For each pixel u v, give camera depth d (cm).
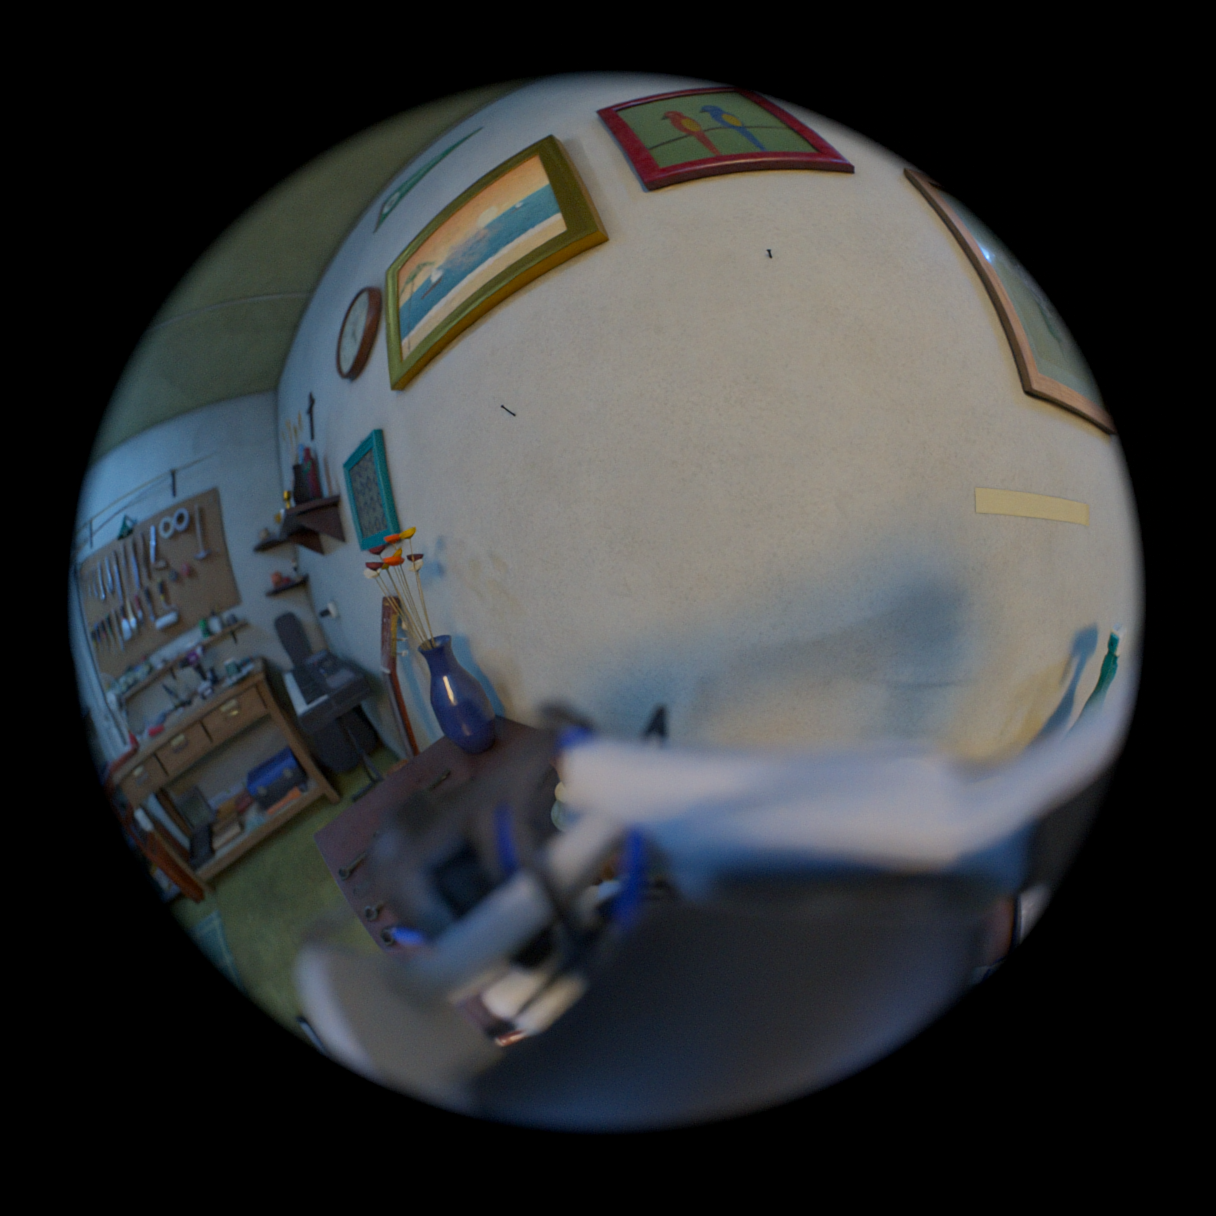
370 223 29.9
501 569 47.8
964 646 20.1
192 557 77.3
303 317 65.2
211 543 89.2
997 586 16.3
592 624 43.0
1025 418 8.0
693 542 32.4
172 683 60.6
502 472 40.9
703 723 40.3
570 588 42.6
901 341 14.0
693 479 29.9
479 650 59.4
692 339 23.9
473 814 7.4
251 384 82.2
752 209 13.0
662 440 29.8
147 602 44.9
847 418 20.5
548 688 53.0
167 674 57.9
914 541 20.9
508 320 31.1
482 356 35.1
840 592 26.5
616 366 28.5
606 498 35.3
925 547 20.4
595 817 6.2
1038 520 10.8
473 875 5.8
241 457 98.8
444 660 49.0
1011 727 16.5
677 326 23.9
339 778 140.9
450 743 57.1
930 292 8.8
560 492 37.8
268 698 98.5
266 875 56.8
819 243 12.4
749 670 34.4
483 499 44.4
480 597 53.0
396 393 46.4
